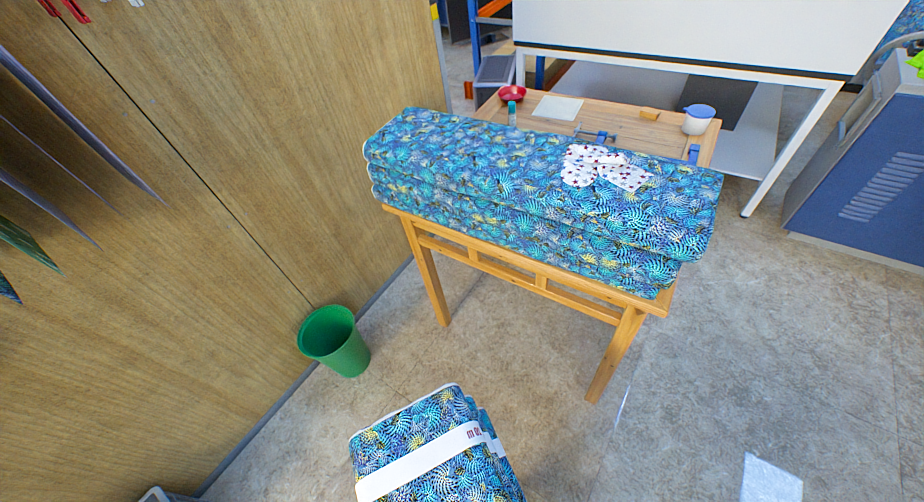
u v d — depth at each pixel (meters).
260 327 1.236
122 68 0.722
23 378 0.765
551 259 0.796
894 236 1.430
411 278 1.830
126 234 0.826
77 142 0.706
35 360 0.771
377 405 1.427
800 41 1.258
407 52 1.347
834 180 1.413
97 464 0.952
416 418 0.658
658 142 1.083
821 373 1.319
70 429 0.872
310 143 1.141
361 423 1.389
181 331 1.012
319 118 1.136
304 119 1.094
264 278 1.179
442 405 0.667
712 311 1.526
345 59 1.138
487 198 0.760
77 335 0.817
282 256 1.207
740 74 1.426
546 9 1.623
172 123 0.823
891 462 1.127
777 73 1.357
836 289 1.527
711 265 1.676
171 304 0.964
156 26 0.741
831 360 1.344
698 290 1.599
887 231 1.432
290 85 1.020
